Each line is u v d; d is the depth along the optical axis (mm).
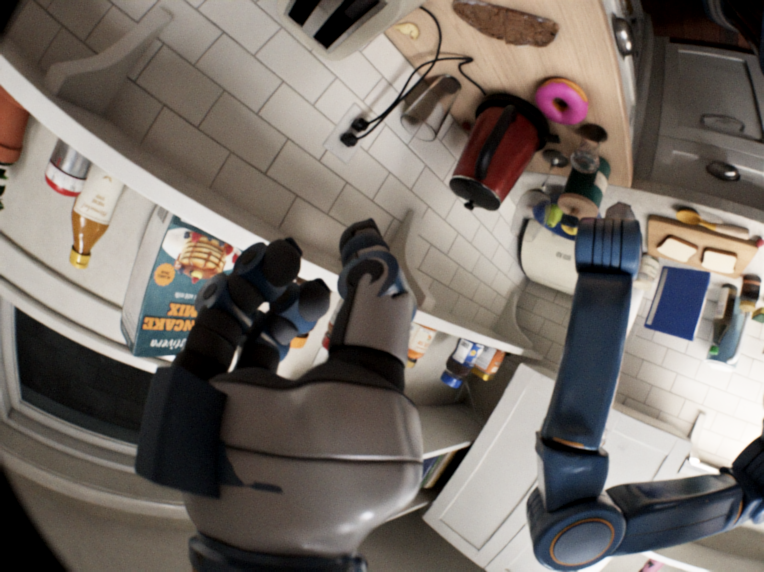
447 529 688
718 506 131
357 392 65
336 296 613
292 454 51
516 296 1227
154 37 180
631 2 638
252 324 117
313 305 130
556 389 234
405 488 57
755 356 613
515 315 1201
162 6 164
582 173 555
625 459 563
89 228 159
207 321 85
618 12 358
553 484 189
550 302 1207
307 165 479
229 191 382
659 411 767
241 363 102
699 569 247
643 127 678
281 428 55
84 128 82
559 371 240
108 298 234
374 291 97
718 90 544
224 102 327
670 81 650
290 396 63
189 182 267
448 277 877
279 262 108
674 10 610
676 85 633
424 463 780
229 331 92
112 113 178
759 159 420
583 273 272
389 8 228
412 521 956
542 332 1169
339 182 540
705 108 560
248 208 417
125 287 262
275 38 344
